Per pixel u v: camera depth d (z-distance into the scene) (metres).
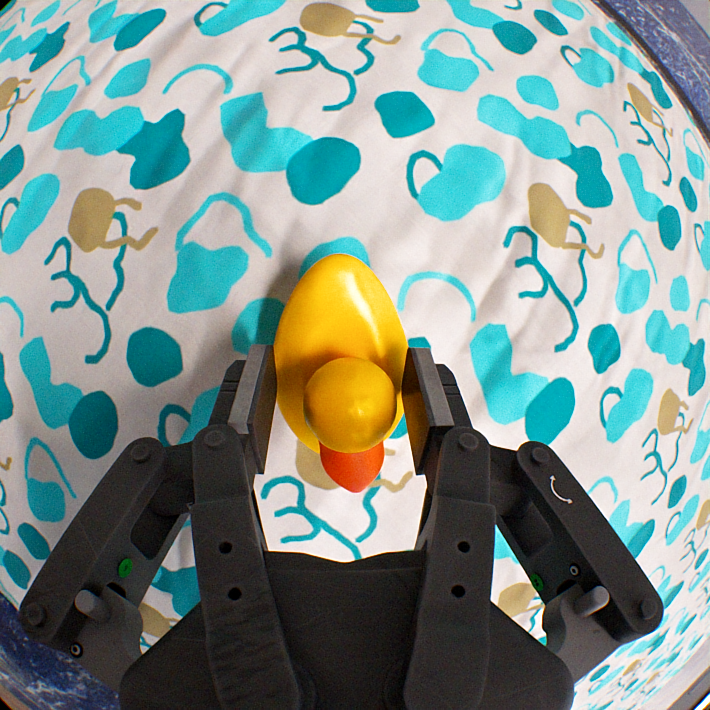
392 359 0.128
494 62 0.155
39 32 0.109
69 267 0.137
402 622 0.051
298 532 0.162
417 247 0.158
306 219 0.151
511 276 0.165
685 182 0.179
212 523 0.059
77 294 0.139
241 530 0.059
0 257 0.128
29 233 0.131
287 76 0.143
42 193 0.130
